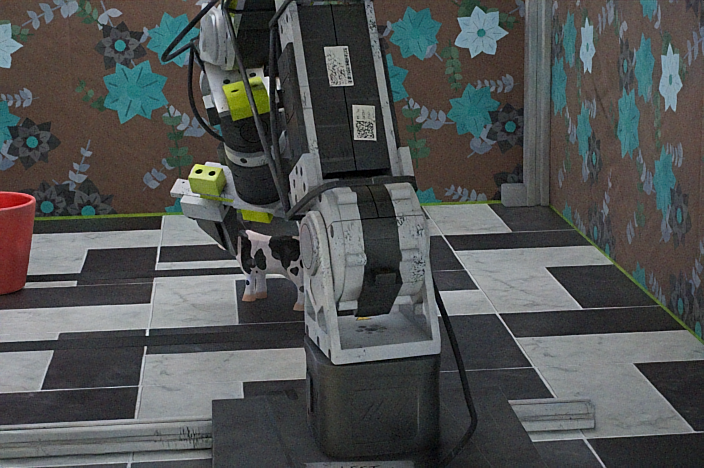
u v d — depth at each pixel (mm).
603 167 1651
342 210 969
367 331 1006
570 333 1371
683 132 1364
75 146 1881
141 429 1090
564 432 1120
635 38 1507
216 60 1277
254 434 1054
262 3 1216
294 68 1026
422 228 979
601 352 1313
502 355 1309
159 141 1890
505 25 1900
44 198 1892
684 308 1381
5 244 1518
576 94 1762
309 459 979
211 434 1100
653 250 1473
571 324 1400
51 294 1539
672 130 1396
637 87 1506
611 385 1225
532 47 1880
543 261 1640
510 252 1684
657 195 1452
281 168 1049
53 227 1854
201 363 1302
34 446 1088
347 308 992
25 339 1382
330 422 979
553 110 1885
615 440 1102
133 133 1884
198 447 1098
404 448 989
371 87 1035
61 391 1234
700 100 1313
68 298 1522
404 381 978
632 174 1537
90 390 1235
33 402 1208
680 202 1381
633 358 1295
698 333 1343
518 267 1616
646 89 1475
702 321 1330
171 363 1303
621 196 1582
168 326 1416
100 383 1253
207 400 1206
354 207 972
